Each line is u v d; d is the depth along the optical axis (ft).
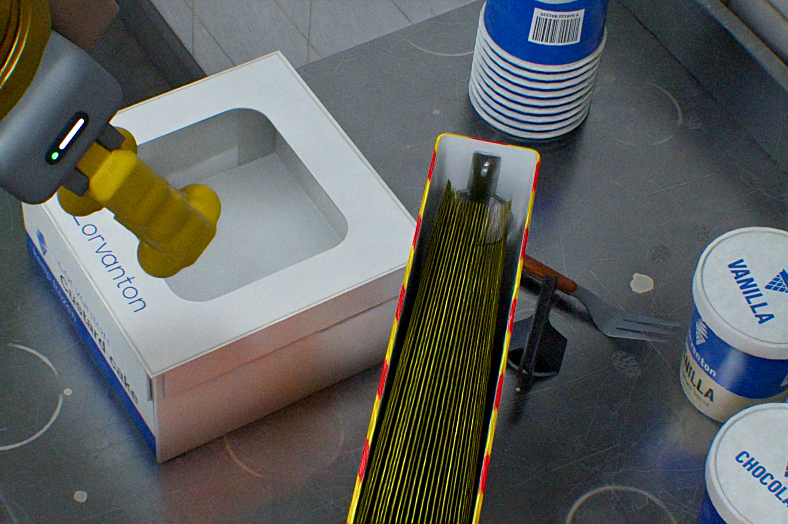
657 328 3.894
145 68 8.444
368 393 3.794
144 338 3.423
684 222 4.177
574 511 3.648
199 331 3.445
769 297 3.603
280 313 3.489
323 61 4.416
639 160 4.291
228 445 3.681
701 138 4.357
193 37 7.951
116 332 3.461
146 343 3.416
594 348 3.920
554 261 4.068
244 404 3.650
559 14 3.996
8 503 3.547
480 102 4.312
